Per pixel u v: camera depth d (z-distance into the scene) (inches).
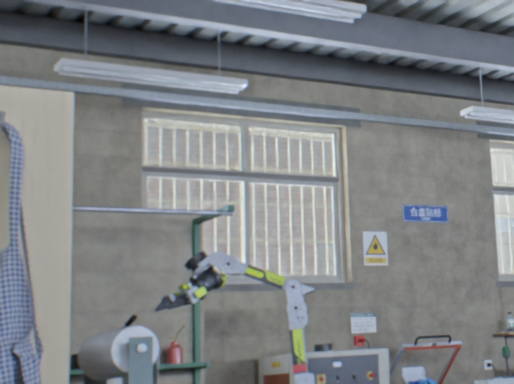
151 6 280.53
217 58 338.39
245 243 339.53
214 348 322.16
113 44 318.94
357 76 369.06
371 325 356.19
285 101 354.05
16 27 303.11
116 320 199.46
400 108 382.04
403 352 361.73
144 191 323.35
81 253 198.17
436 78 389.87
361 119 368.28
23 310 95.35
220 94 340.40
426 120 385.05
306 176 357.42
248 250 339.65
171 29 326.65
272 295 337.05
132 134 320.64
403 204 373.96
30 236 98.31
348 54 362.95
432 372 367.10
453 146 392.99
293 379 304.05
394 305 363.41
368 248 361.74
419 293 370.55
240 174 343.09
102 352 107.17
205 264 125.30
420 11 324.90
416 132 384.11
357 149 367.42
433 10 327.96
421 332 367.74
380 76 374.93
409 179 377.98
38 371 93.58
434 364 368.26
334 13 236.02
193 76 282.23
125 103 321.11
